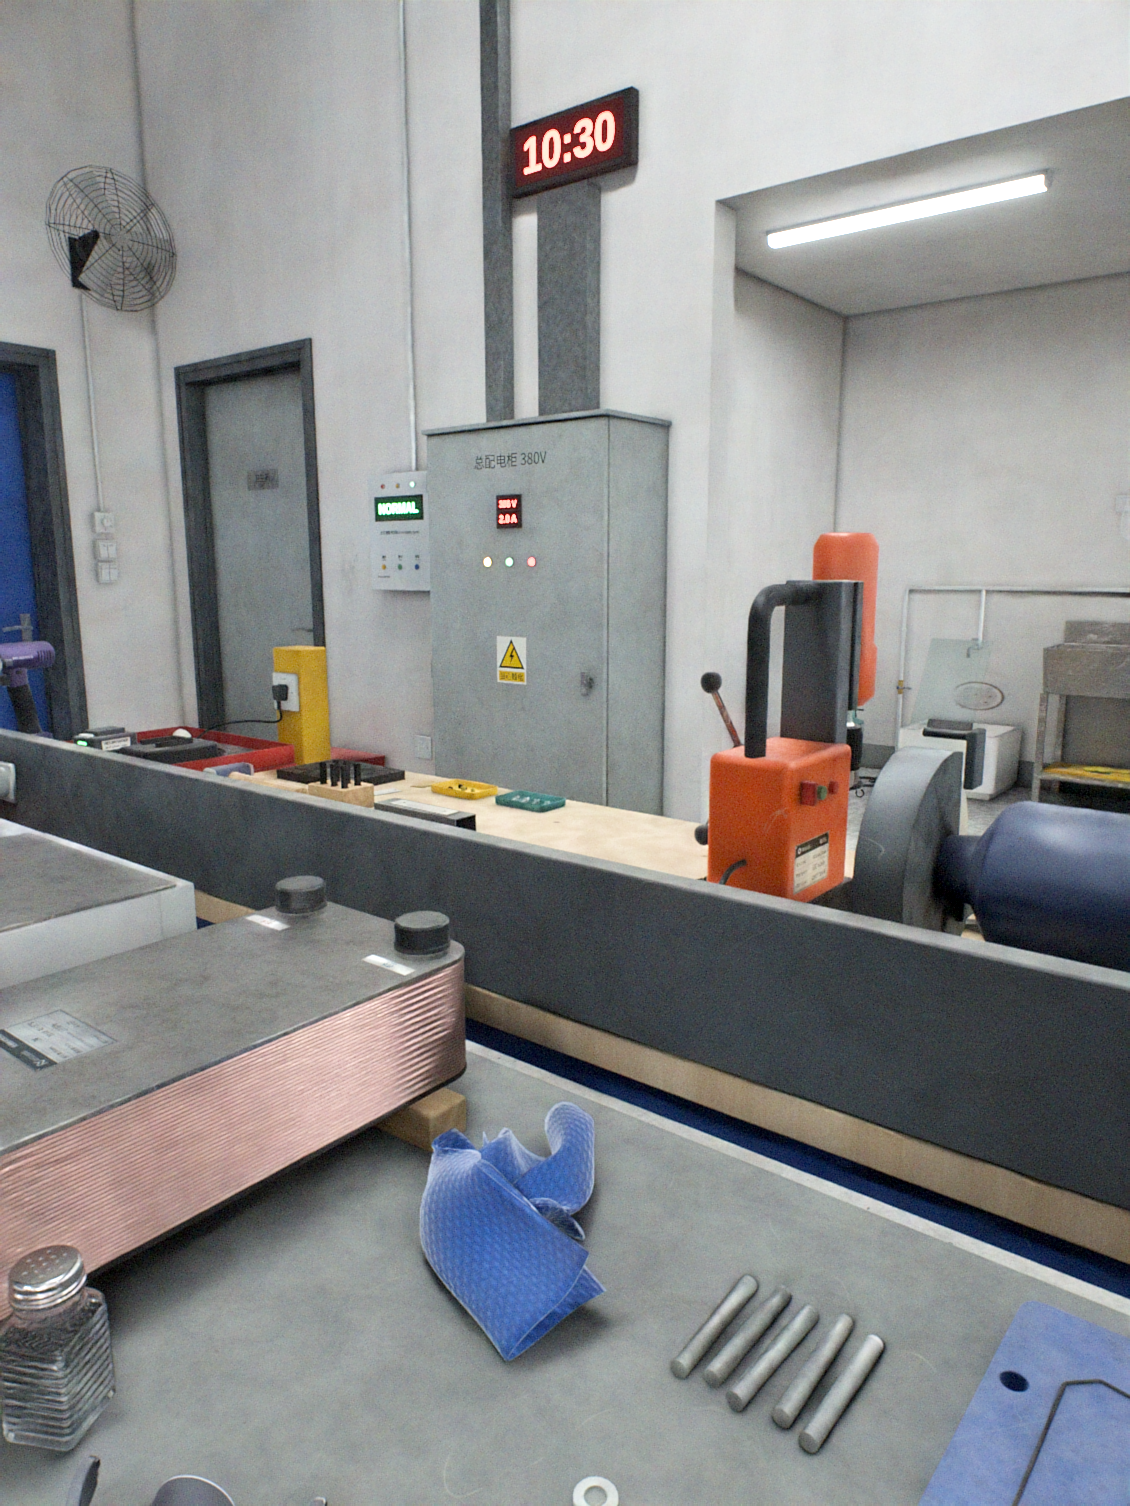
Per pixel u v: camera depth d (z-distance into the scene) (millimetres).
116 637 4702
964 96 2449
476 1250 688
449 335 3574
